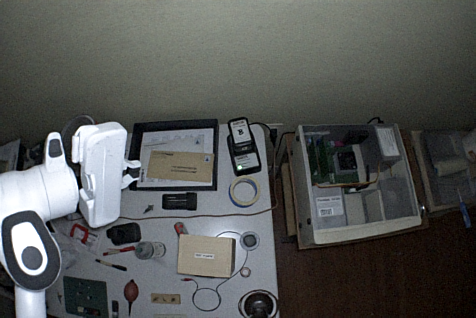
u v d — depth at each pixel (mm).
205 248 567
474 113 849
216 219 772
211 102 779
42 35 382
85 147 309
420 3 377
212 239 574
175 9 423
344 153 883
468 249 1367
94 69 548
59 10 339
